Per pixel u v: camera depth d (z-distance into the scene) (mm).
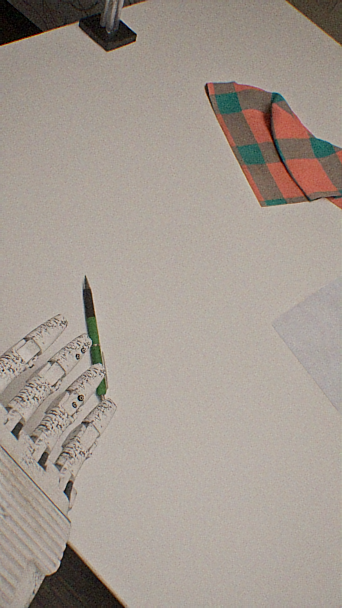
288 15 817
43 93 539
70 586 937
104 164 515
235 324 466
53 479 204
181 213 516
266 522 381
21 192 463
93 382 269
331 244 567
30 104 524
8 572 145
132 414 390
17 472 177
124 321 430
